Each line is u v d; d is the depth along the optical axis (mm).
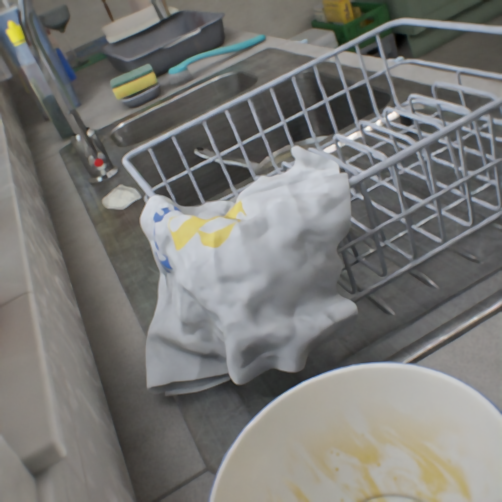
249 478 340
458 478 328
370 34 770
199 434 481
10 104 1591
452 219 571
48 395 295
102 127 1304
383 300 549
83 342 609
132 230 836
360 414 360
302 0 3872
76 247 859
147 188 603
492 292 501
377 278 577
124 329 647
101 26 3498
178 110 1315
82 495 322
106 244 824
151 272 722
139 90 1364
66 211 986
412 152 483
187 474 458
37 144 1388
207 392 520
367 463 358
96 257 811
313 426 361
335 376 356
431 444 342
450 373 451
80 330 633
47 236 796
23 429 279
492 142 514
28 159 1182
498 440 301
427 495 338
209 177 1178
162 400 535
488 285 509
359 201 704
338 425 362
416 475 345
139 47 1786
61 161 1219
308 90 1174
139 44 1784
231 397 505
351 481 356
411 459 348
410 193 681
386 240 577
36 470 266
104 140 1227
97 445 421
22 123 1613
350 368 354
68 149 1262
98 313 692
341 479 357
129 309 676
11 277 417
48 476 268
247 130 1176
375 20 3629
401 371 343
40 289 529
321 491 354
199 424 490
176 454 478
